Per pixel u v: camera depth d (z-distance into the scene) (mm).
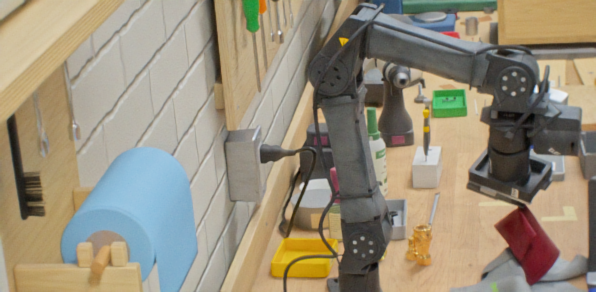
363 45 1999
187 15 2077
